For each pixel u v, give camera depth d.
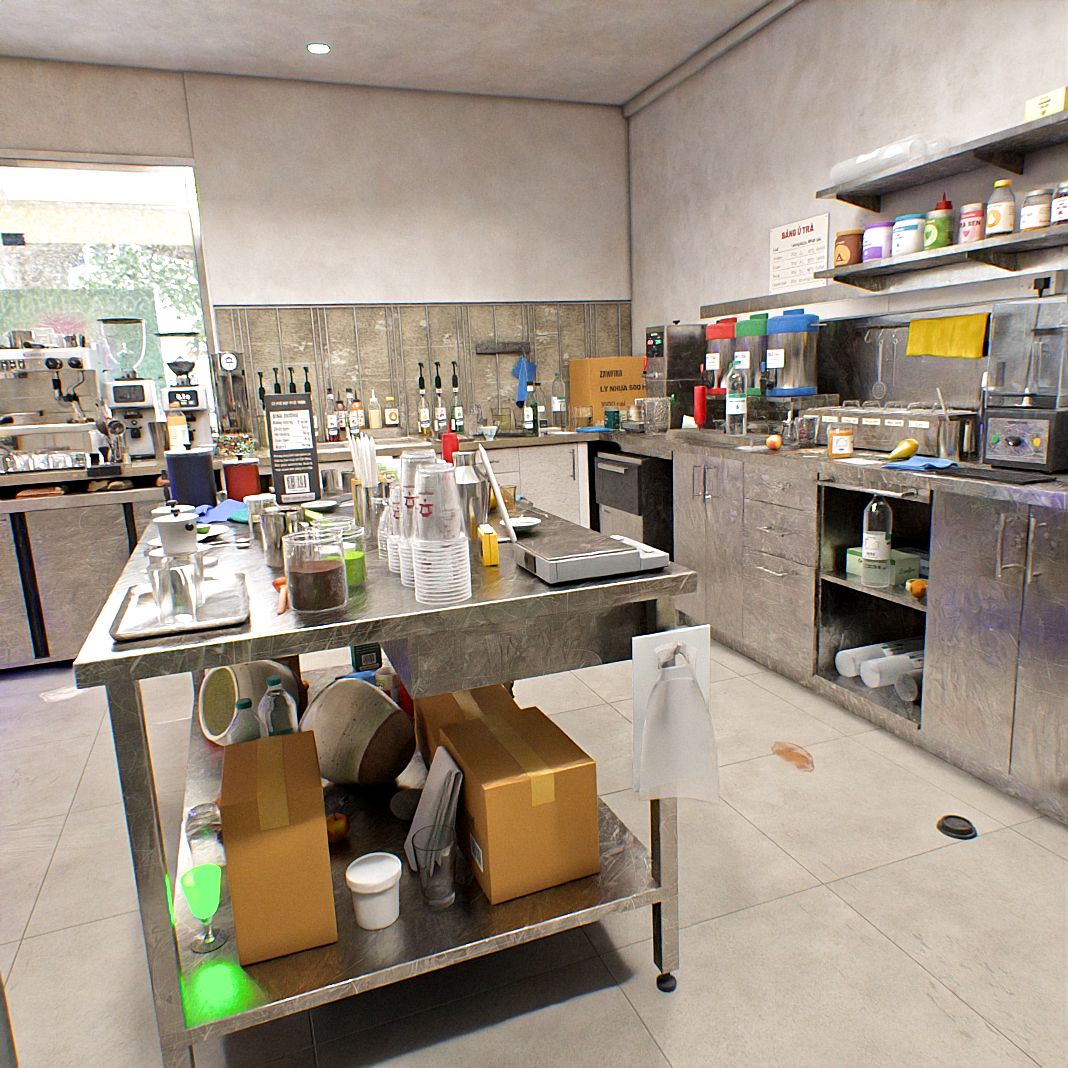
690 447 3.539
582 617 1.493
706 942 1.788
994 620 2.241
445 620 1.309
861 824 2.211
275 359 4.531
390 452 4.021
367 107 4.469
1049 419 2.234
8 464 3.528
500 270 4.886
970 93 2.807
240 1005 1.350
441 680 1.416
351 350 4.667
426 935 1.495
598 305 5.157
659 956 1.641
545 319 5.048
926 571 2.770
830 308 3.497
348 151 4.473
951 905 1.877
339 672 2.843
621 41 3.994
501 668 1.453
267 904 1.433
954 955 1.723
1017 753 2.222
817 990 1.642
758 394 3.634
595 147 4.963
